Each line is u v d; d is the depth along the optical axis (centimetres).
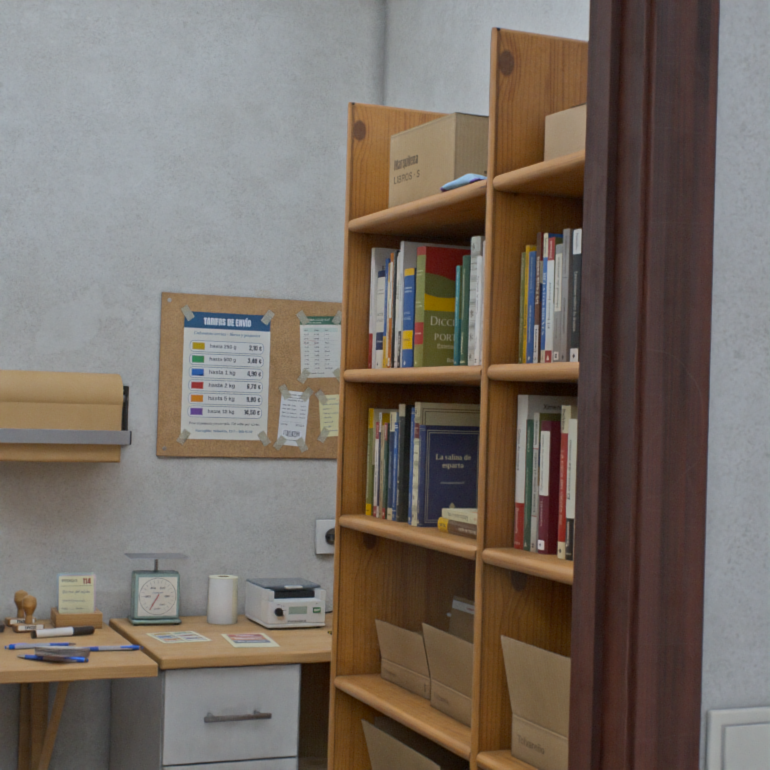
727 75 132.9
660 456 128.0
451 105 309.5
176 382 325.6
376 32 346.2
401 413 256.5
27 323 313.3
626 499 129.3
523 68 216.5
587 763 132.0
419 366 250.5
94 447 305.1
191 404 326.9
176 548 326.3
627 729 128.4
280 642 293.5
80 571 317.7
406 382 257.7
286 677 283.9
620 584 129.8
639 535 128.2
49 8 315.3
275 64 336.0
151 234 324.2
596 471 132.3
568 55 219.6
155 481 324.5
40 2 314.5
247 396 332.2
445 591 278.7
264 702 282.1
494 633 214.4
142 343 323.3
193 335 327.1
